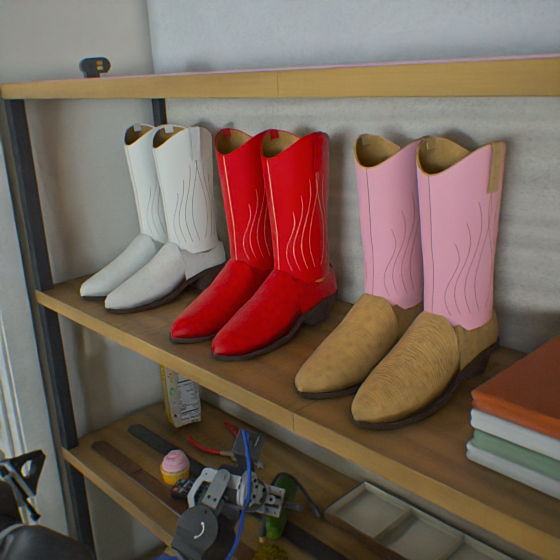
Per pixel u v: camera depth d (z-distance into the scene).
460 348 0.864
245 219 1.141
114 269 1.350
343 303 1.238
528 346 0.991
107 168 1.515
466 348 0.872
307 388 0.887
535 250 0.945
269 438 1.523
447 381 0.851
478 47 0.949
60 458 1.571
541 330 0.969
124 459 1.465
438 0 0.977
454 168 0.797
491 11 0.922
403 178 0.891
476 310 0.872
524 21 0.892
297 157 1.021
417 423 0.818
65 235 1.474
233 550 0.959
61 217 1.460
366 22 1.080
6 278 1.388
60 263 1.478
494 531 0.663
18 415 1.472
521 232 0.955
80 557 0.789
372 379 0.842
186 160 1.252
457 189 0.806
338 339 0.931
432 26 0.994
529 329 0.983
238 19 1.299
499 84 0.547
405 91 0.615
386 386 0.822
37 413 1.495
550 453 0.655
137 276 1.284
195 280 1.373
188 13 1.407
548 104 0.882
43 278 1.400
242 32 1.300
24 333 1.438
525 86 0.531
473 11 0.941
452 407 0.851
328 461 1.404
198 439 1.535
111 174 1.525
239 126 1.354
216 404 1.679
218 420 1.613
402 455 0.754
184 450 1.494
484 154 0.795
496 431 0.696
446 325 0.863
